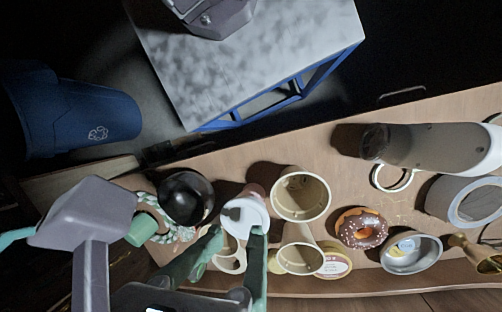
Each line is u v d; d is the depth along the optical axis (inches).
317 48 11.25
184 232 12.11
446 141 4.67
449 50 27.38
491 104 6.66
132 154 57.85
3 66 21.71
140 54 42.76
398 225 10.47
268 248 14.05
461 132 4.16
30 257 27.59
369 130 8.28
